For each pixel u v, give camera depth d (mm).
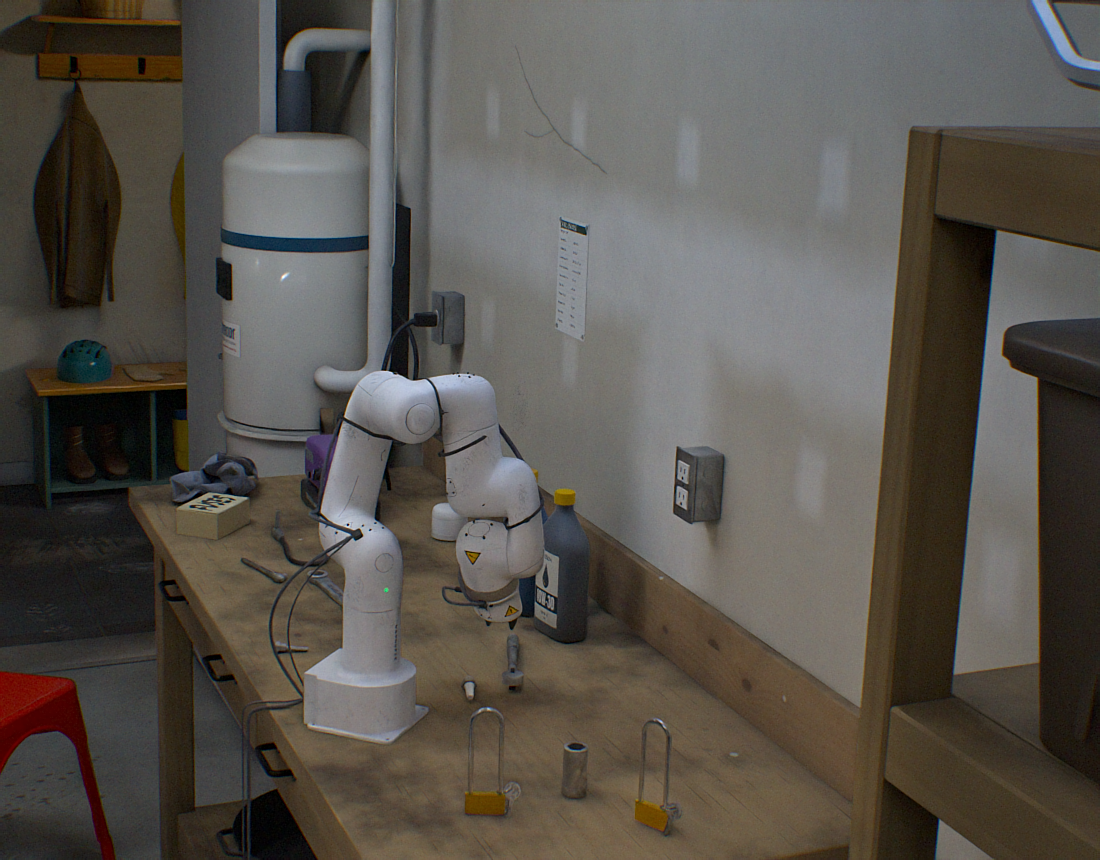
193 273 4661
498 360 3323
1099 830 1151
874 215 2105
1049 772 1238
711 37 2459
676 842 2064
